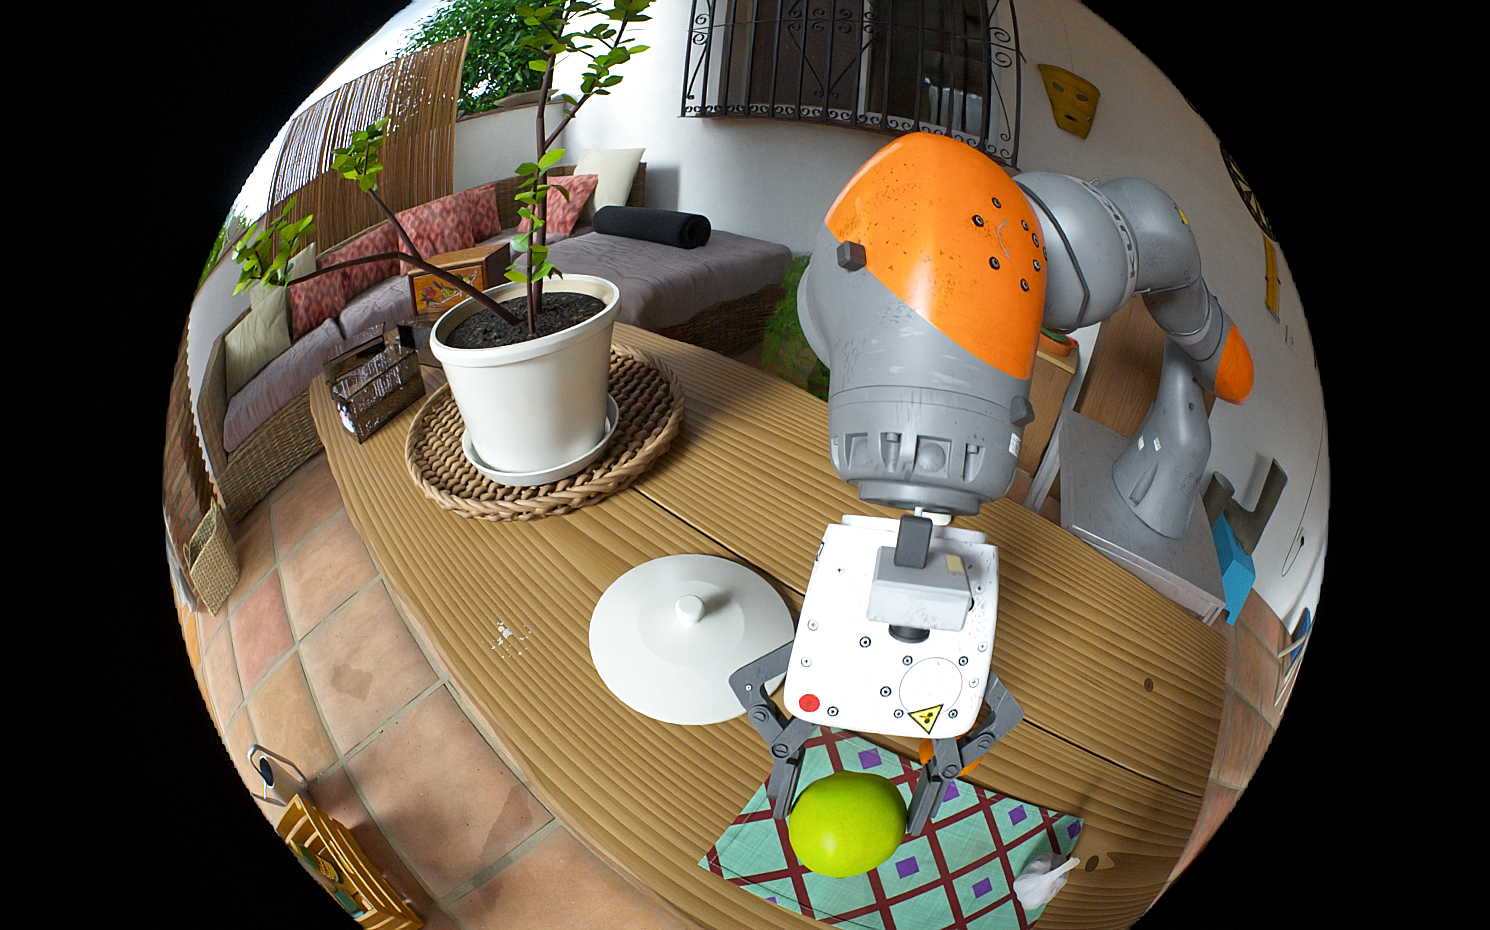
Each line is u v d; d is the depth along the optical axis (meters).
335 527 1.177
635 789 0.343
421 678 0.888
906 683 0.216
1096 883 0.212
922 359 0.202
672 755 0.372
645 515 0.583
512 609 0.465
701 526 0.577
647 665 0.415
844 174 1.767
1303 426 0.643
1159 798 0.266
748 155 1.966
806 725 0.235
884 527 0.218
